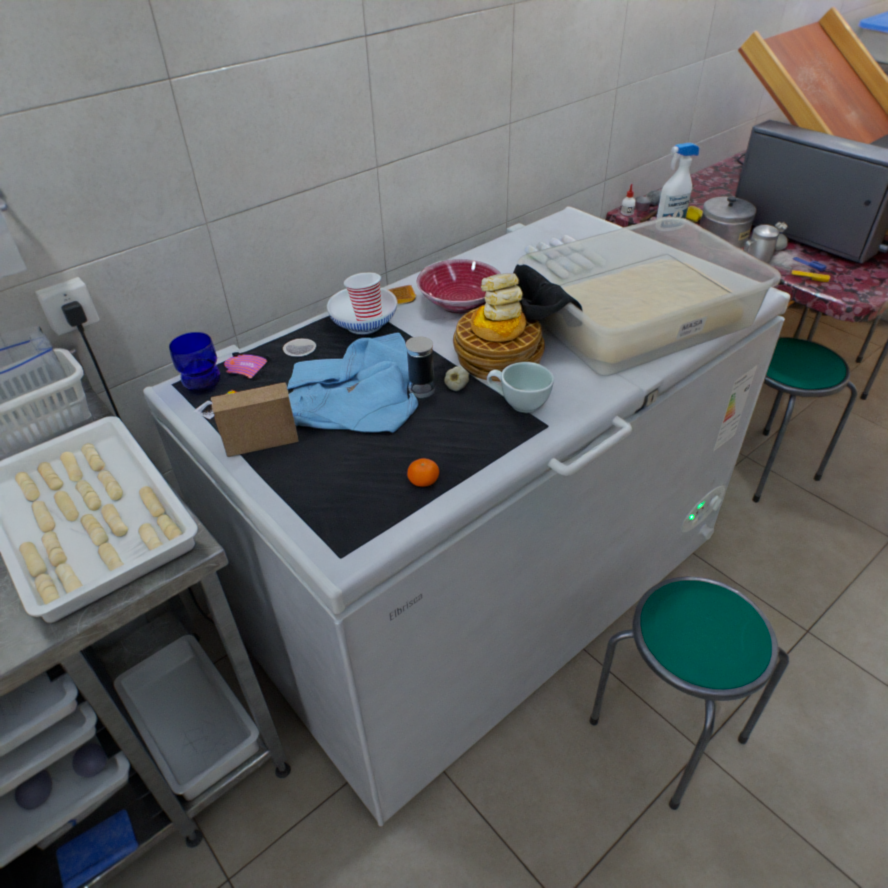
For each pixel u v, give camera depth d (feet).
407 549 3.748
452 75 5.729
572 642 6.203
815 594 6.997
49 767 4.569
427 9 5.290
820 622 6.760
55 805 4.392
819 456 8.454
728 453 6.435
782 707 6.140
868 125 7.504
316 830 5.494
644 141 7.822
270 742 5.412
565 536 4.977
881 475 8.193
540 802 5.607
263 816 5.581
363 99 5.313
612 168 7.688
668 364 4.870
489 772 5.791
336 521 3.867
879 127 7.571
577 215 6.661
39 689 4.004
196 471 4.659
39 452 4.292
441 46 5.527
